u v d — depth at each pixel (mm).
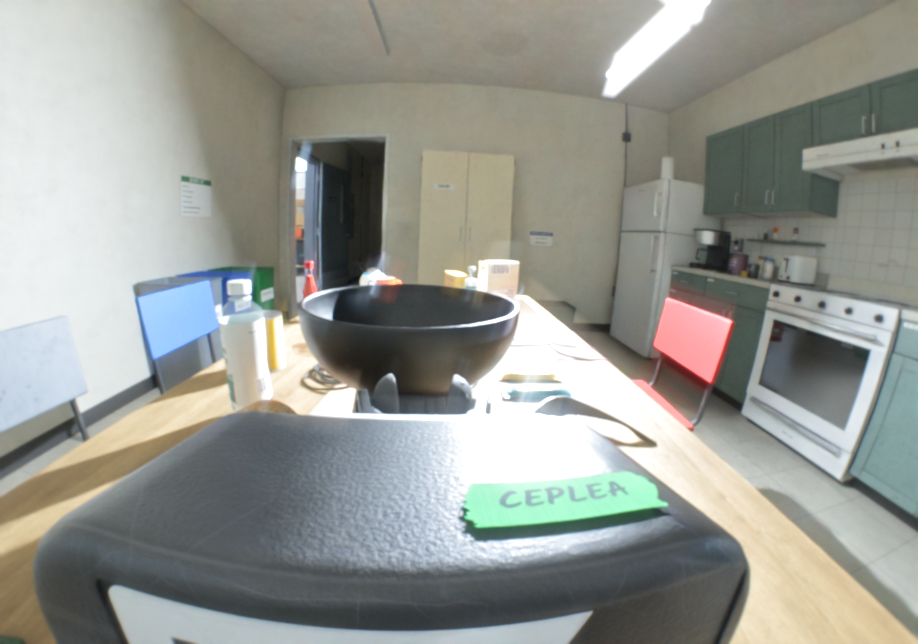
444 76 3150
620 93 3108
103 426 1322
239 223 2812
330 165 4804
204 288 1218
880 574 575
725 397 2028
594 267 3731
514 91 3333
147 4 1304
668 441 427
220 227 2529
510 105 3366
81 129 1143
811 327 1295
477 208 3189
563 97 3345
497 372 674
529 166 3504
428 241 3246
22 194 902
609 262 3721
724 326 914
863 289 1349
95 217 1328
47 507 201
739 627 159
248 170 2850
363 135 3407
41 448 988
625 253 3287
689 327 1100
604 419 470
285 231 3607
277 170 3417
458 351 317
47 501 207
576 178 3531
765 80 1938
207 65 1995
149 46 1428
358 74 3076
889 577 550
